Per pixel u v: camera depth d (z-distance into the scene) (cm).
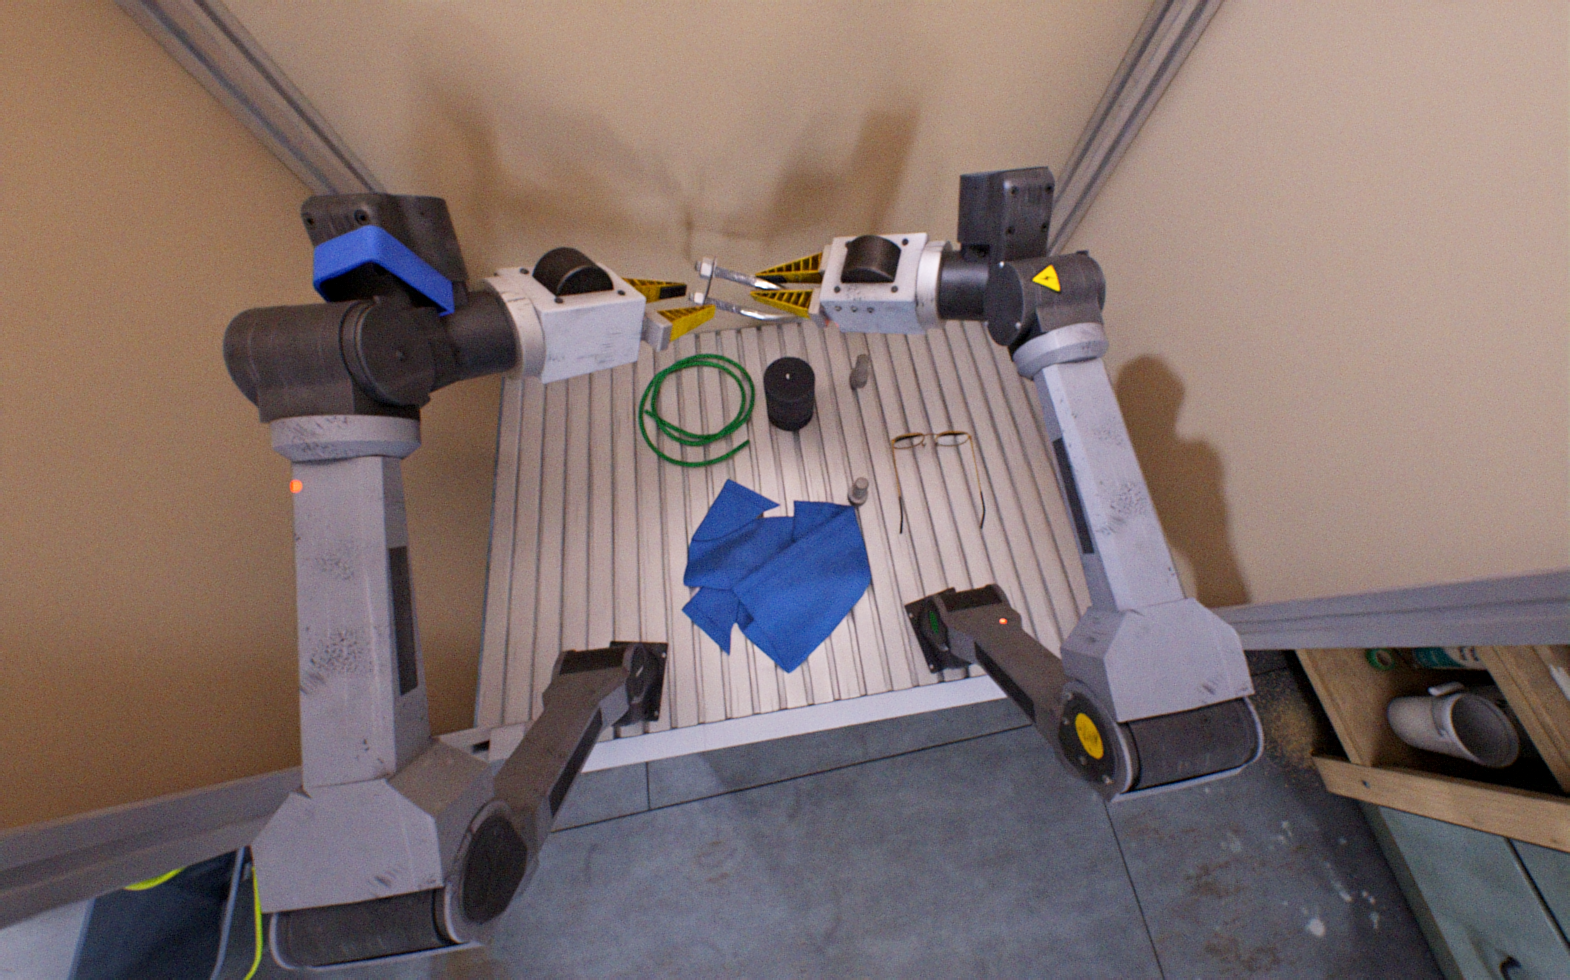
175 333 36.4
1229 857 133.1
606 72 47.5
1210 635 27.5
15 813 26.2
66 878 25.0
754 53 48.0
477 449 72.1
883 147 59.1
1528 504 31.7
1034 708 39.3
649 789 135.2
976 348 86.3
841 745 140.2
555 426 78.8
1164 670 27.1
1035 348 31.7
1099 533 29.0
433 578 59.6
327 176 48.6
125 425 32.8
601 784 135.3
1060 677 40.0
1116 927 127.0
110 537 31.4
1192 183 52.0
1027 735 142.4
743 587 68.3
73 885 25.2
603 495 74.9
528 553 71.4
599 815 132.7
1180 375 56.6
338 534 23.6
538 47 44.9
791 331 86.5
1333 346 41.2
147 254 35.3
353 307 23.9
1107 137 57.9
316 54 42.9
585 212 61.0
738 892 127.5
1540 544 31.4
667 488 75.5
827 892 128.0
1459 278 33.4
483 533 70.9
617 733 64.5
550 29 43.8
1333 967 125.2
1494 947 109.0
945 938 125.3
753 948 123.6
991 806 135.9
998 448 80.8
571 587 69.9
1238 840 134.5
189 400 36.7
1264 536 49.3
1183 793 138.2
